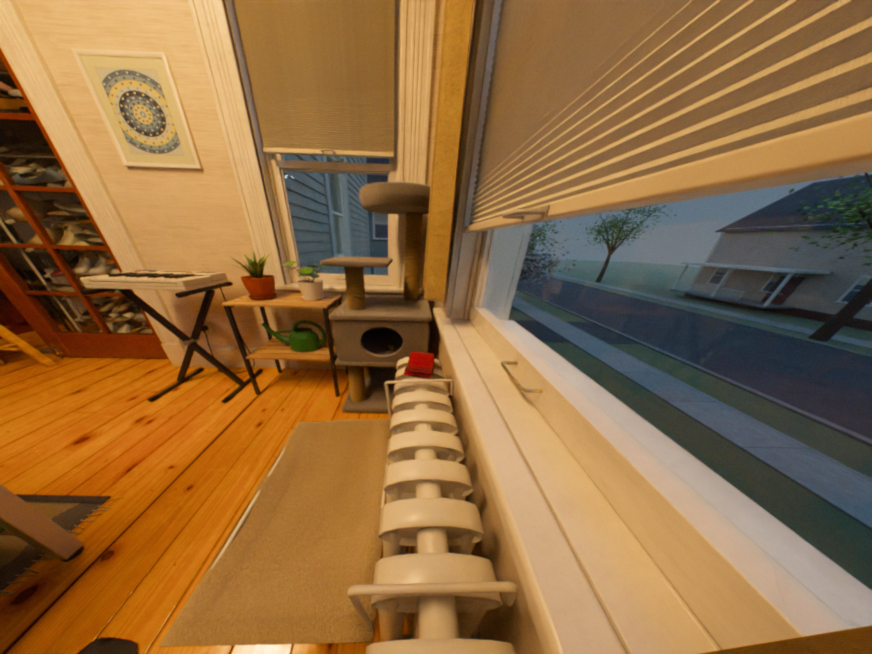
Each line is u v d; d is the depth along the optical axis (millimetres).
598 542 207
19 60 877
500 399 394
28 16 838
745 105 117
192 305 1371
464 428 579
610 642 155
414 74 903
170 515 727
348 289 957
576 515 227
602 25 207
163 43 872
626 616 166
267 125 995
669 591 179
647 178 150
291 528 443
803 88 97
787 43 103
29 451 923
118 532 682
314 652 494
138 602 554
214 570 360
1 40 853
